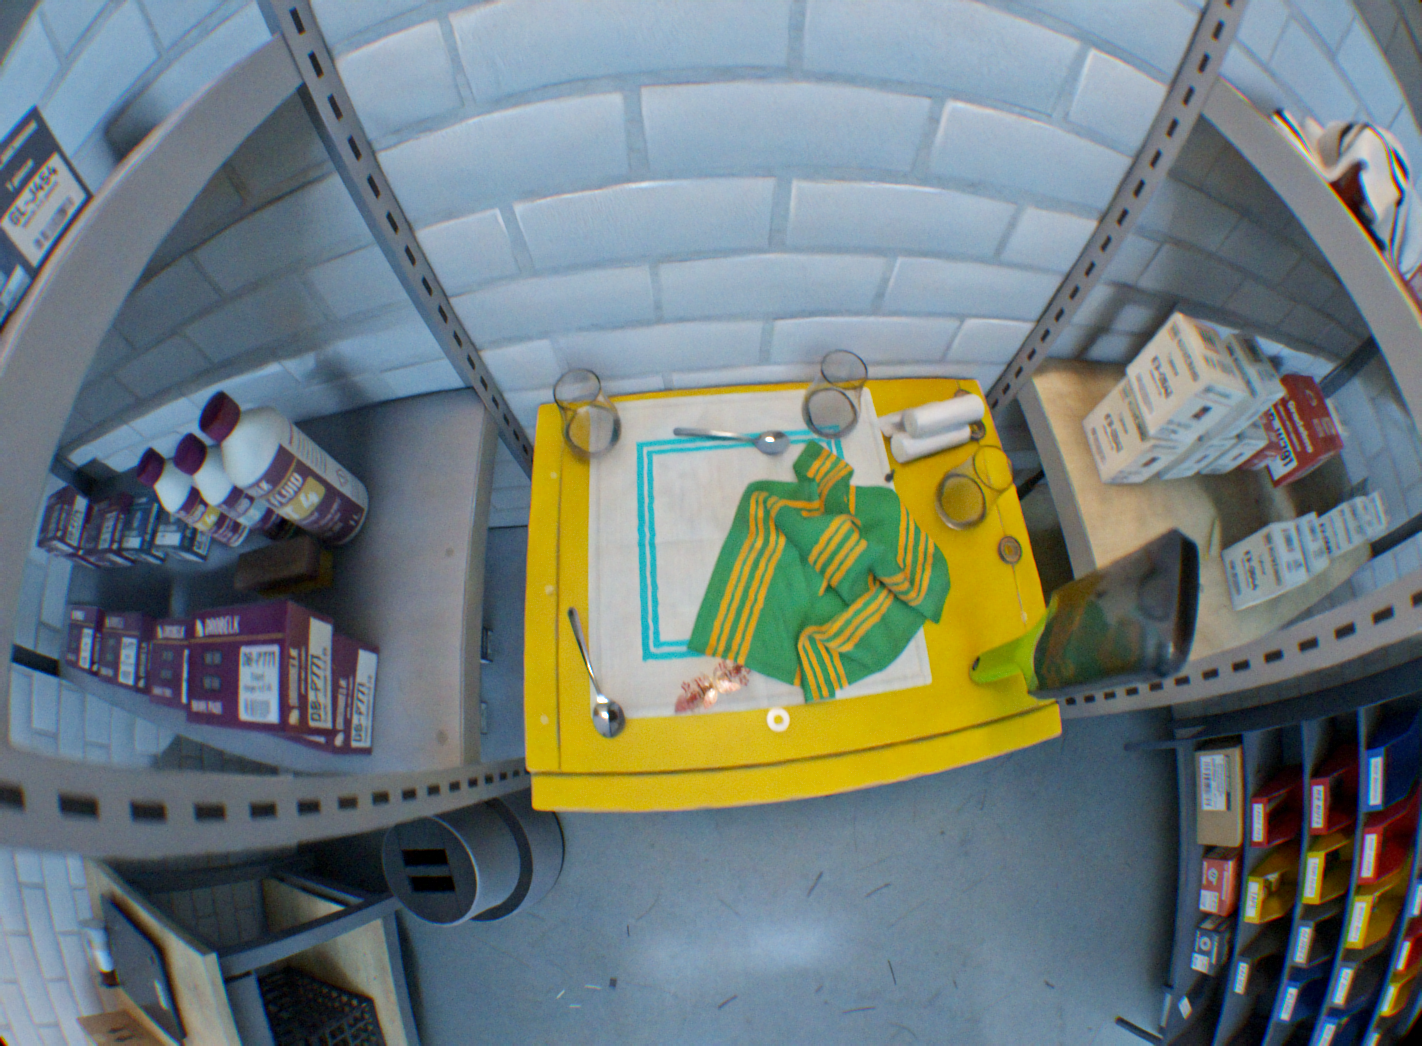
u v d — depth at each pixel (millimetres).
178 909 510
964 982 936
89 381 343
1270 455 440
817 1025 926
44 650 366
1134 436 423
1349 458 495
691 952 1045
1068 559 898
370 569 469
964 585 508
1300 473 433
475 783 406
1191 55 157
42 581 390
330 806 211
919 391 606
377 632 443
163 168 99
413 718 410
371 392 546
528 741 457
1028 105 268
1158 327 498
